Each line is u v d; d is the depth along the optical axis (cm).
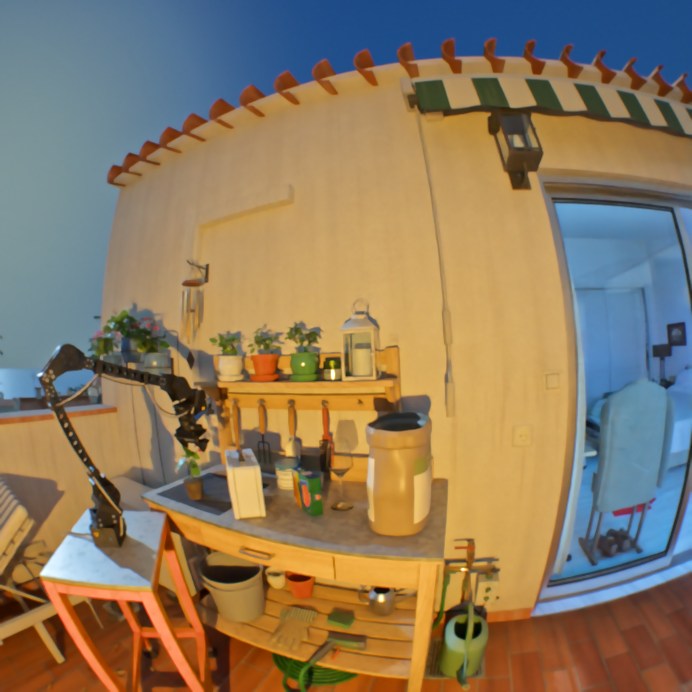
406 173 124.8
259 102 139.3
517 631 88.8
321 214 134.9
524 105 87.9
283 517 86.9
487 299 114.1
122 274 176.7
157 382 86.1
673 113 63.5
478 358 114.3
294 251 137.6
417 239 122.6
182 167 165.7
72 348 59.2
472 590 107.1
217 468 130.8
